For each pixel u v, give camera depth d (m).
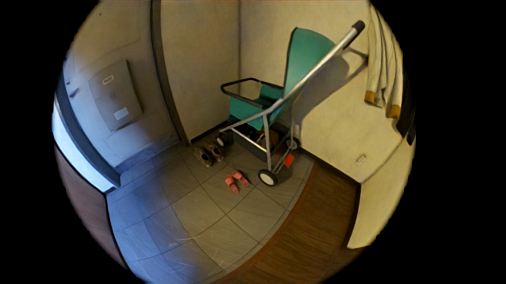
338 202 0.439
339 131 0.573
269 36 0.664
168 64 0.577
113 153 0.537
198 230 0.430
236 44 0.881
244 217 0.522
